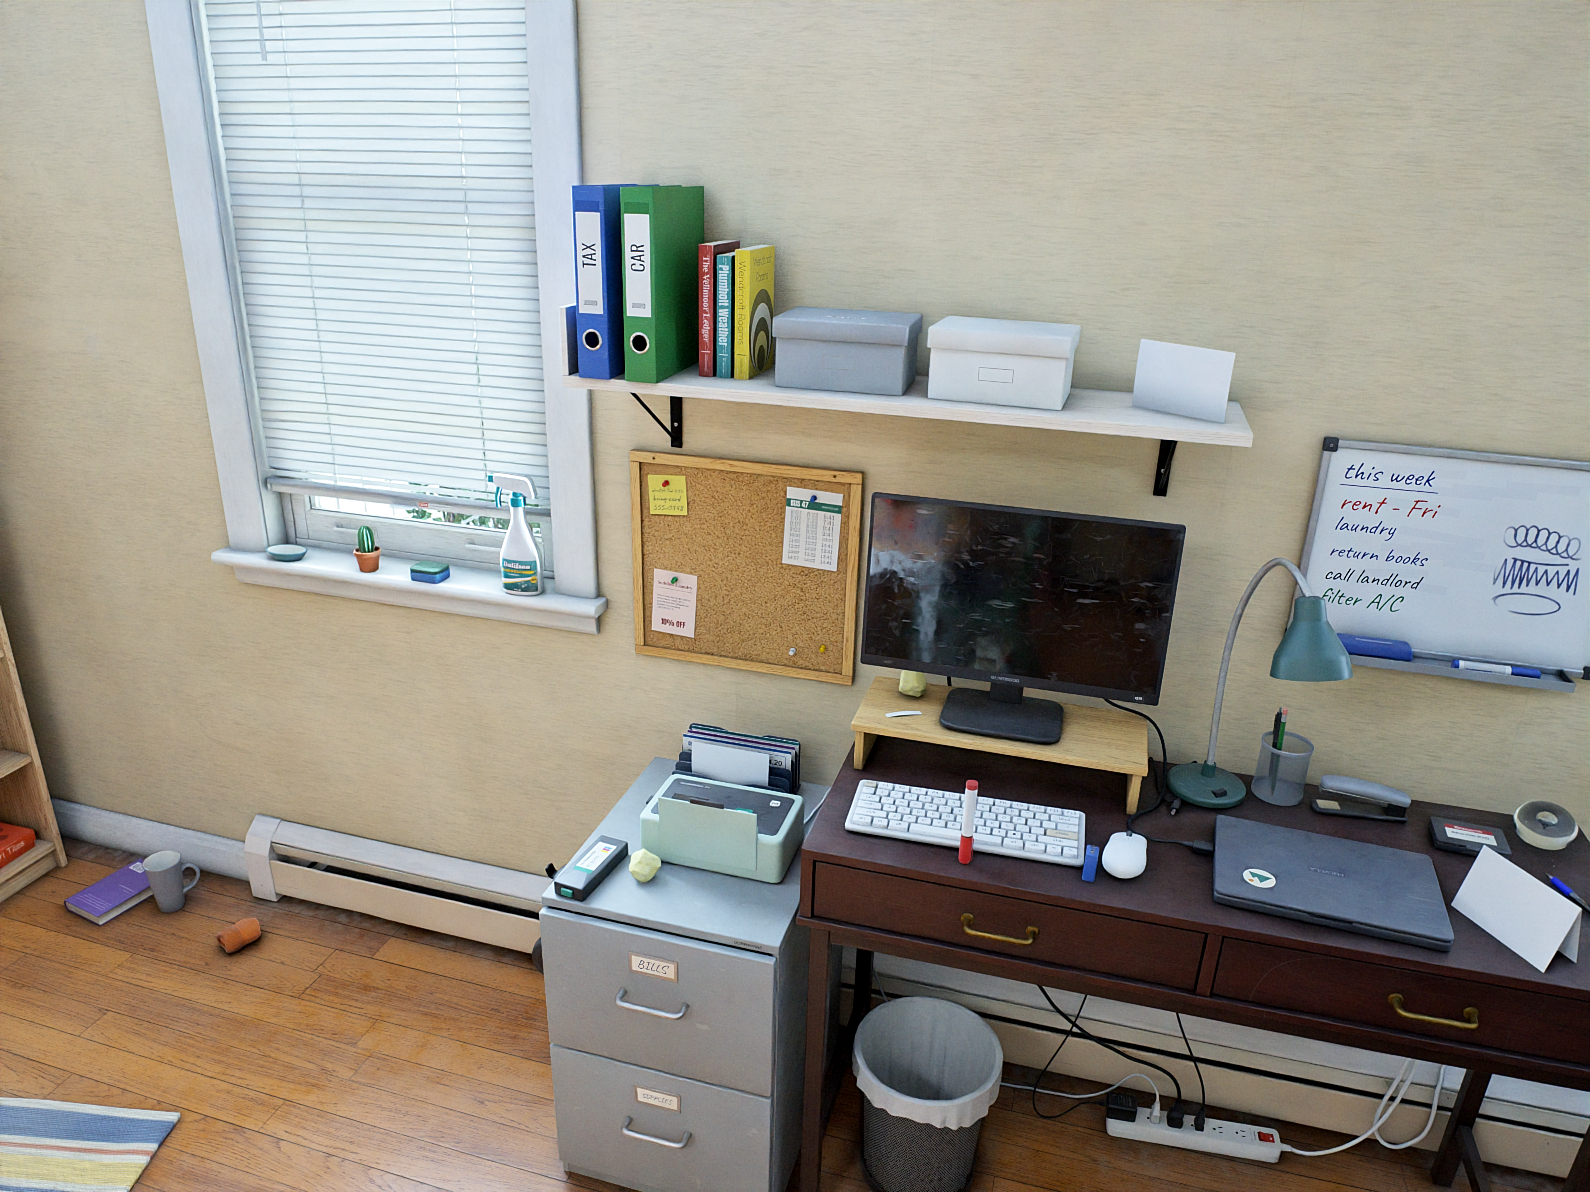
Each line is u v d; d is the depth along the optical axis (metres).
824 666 2.127
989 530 1.748
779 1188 1.943
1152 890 1.581
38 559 2.632
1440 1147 2.027
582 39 1.847
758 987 1.714
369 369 2.216
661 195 1.682
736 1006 1.740
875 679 1.995
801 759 2.230
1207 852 1.658
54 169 2.229
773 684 2.186
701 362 1.814
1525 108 1.520
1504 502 1.697
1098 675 1.766
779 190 1.847
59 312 2.353
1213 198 1.672
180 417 2.361
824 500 2.007
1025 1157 2.083
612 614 2.232
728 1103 1.821
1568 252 1.566
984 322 1.731
